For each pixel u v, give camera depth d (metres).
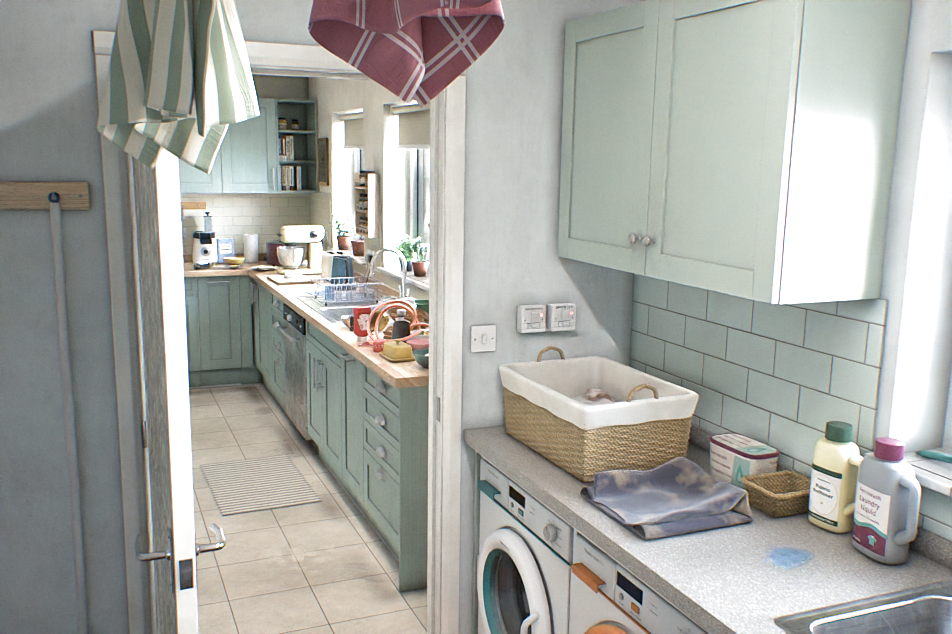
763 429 2.479
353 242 6.236
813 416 2.303
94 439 2.454
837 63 1.930
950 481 1.942
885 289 2.083
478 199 2.765
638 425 2.445
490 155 2.755
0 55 2.215
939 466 2.036
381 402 3.865
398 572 3.888
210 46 0.876
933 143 1.989
